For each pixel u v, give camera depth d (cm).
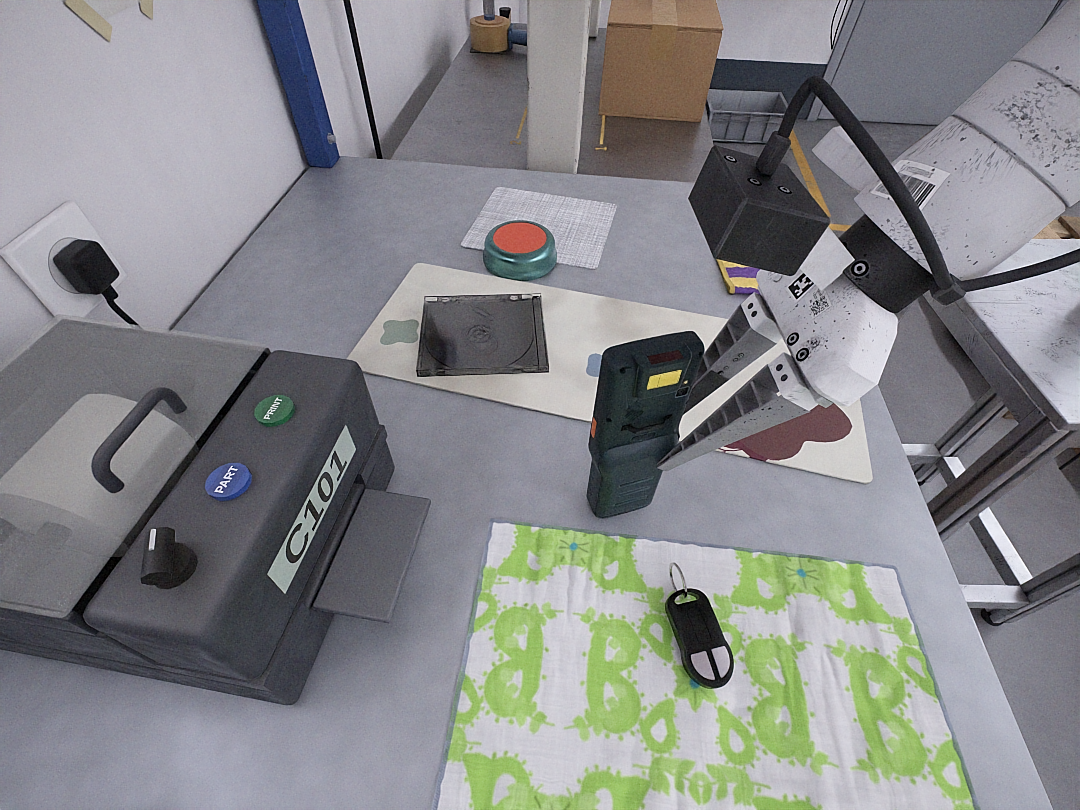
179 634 26.3
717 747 36.2
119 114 54.0
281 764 35.2
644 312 65.1
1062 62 22.5
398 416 54.3
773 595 42.9
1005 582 116.4
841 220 231.8
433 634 40.6
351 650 39.8
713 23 103.7
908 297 29.0
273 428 34.3
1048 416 67.8
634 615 41.7
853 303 29.1
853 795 34.6
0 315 45.0
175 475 38.7
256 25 73.4
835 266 29.3
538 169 95.9
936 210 25.6
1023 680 113.8
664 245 75.2
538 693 38.0
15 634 32.4
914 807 34.3
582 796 34.3
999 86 24.4
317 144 84.9
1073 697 112.0
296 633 34.9
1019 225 24.9
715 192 27.5
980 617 122.1
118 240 55.3
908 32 266.5
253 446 33.3
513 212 79.8
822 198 243.8
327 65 92.9
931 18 261.5
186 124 62.7
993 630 120.3
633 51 106.5
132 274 57.3
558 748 35.9
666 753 35.9
